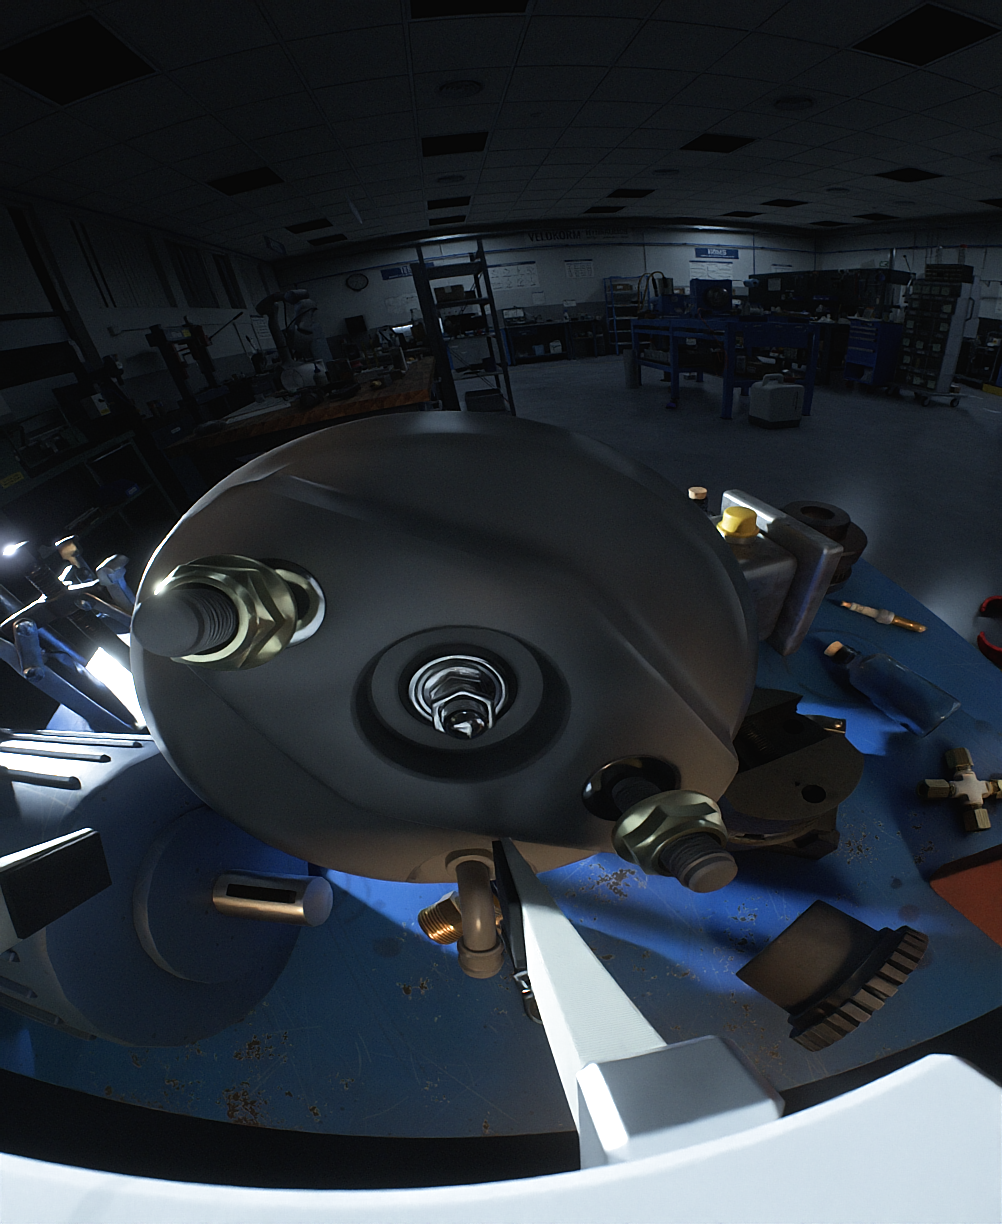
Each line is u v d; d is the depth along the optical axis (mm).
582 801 103
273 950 148
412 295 6709
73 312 2160
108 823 105
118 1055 112
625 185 3969
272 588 67
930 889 163
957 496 1906
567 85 1578
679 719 106
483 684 108
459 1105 108
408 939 188
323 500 94
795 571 277
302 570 88
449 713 87
